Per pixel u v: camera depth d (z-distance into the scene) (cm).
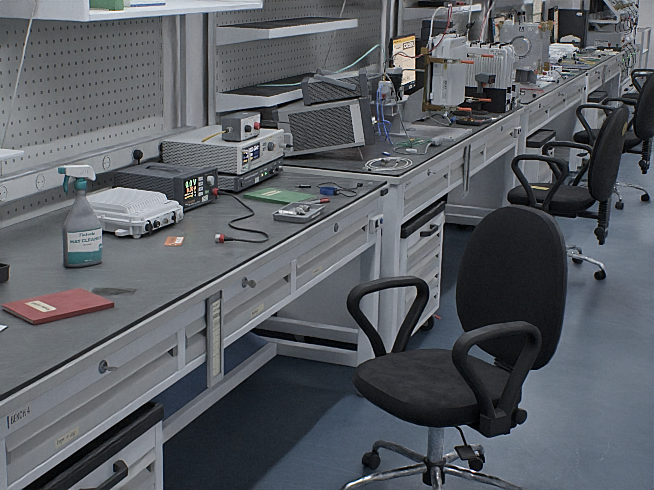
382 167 437.0
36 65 332.9
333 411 411.5
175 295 265.2
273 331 497.9
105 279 277.1
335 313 458.7
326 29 488.1
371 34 618.4
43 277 277.4
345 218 372.4
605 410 419.1
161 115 407.5
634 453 382.7
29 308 249.1
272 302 321.4
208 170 360.5
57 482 222.1
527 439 391.7
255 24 457.4
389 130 483.8
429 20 627.1
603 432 399.3
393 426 399.7
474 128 546.5
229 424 397.7
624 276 601.3
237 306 297.4
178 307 262.5
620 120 560.5
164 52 415.9
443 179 492.9
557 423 406.1
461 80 527.2
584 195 585.0
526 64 729.0
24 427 212.6
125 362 245.2
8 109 322.8
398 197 427.8
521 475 364.0
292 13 510.5
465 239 672.6
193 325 275.2
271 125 502.9
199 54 442.3
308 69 536.9
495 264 343.5
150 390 257.8
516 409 345.7
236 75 462.7
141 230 317.5
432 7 675.7
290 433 391.5
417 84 635.9
